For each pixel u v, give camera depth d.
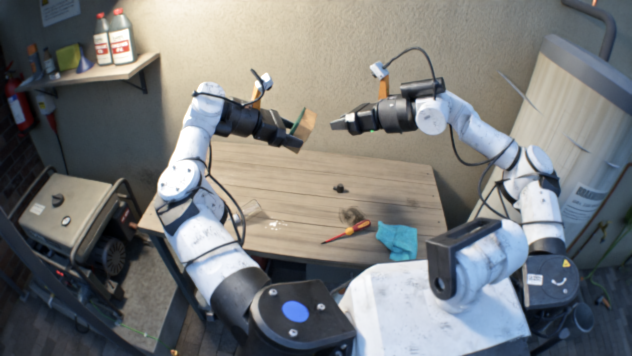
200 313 1.457
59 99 1.239
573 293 0.300
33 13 0.859
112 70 0.921
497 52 0.913
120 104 1.246
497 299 0.333
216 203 0.493
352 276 0.974
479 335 0.295
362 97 1.132
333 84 1.110
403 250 0.936
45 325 1.203
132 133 1.361
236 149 1.293
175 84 1.162
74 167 1.605
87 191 1.134
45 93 1.113
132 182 1.611
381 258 0.913
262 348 0.284
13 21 0.862
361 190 1.142
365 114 0.666
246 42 1.026
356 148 1.291
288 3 0.916
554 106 0.636
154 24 0.977
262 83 0.616
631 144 0.486
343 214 1.046
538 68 0.701
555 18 0.748
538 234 0.421
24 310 1.213
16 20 0.862
